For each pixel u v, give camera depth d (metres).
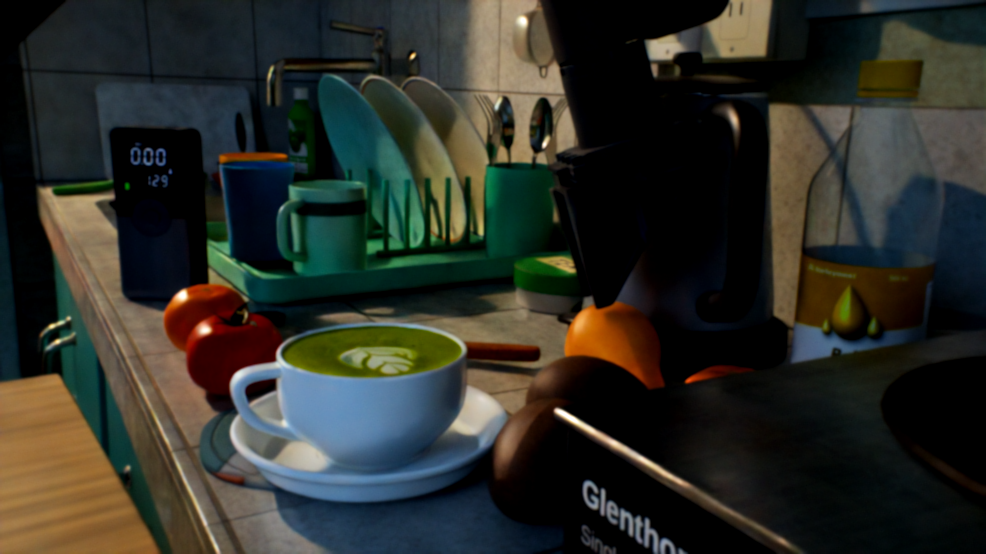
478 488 0.498
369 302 0.895
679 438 0.347
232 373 0.610
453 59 1.387
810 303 0.545
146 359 0.712
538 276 0.855
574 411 0.372
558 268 0.877
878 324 0.524
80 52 1.736
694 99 0.677
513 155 1.248
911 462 0.335
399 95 1.093
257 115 1.903
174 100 1.808
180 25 1.803
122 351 0.734
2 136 1.716
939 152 0.693
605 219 0.575
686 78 0.693
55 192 1.576
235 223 0.992
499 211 1.004
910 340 0.529
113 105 1.758
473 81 1.335
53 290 1.804
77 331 1.326
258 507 0.476
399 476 0.450
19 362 1.799
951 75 0.694
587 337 0.617
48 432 0.532
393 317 0.841
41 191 1.618
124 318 0.826
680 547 0.319
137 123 1.774
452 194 1.139
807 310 0.548
